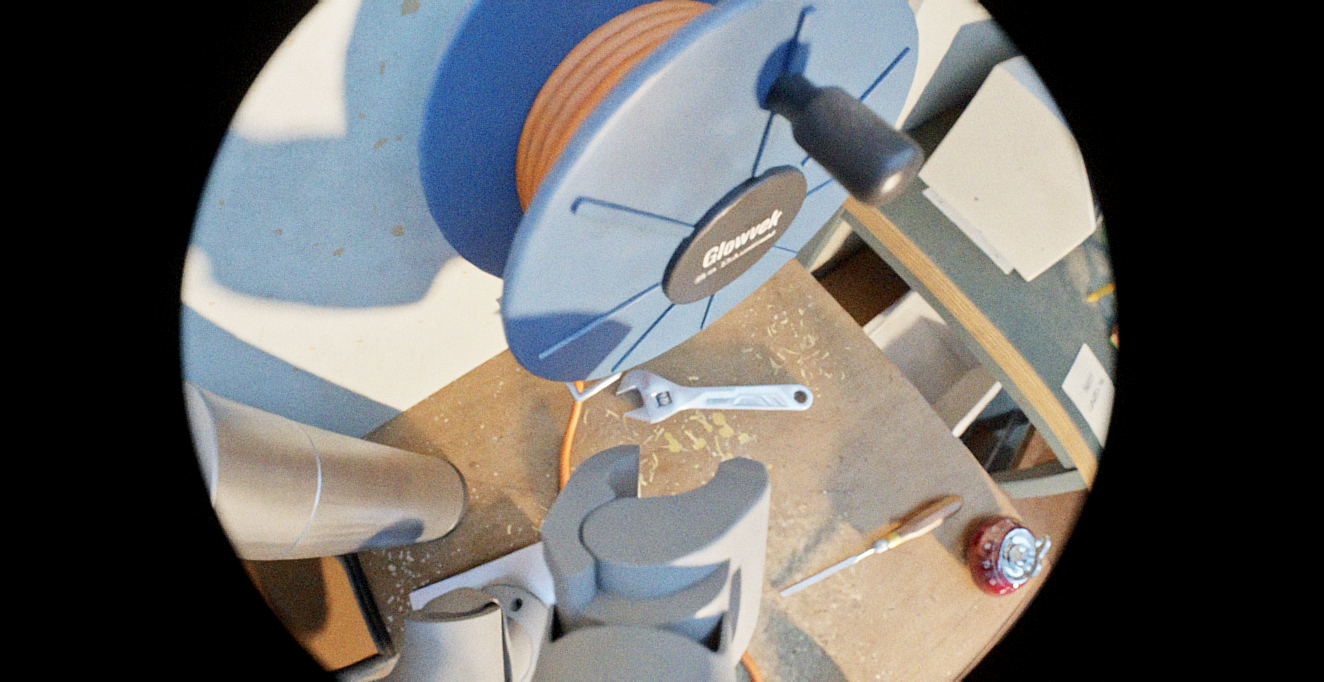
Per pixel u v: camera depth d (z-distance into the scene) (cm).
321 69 15.1
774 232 24.3
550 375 22.8
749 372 44.9
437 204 20.2
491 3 14.1
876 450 41.6
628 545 13.3
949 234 57.9
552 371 22.5
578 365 24.2
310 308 24.9
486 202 22.1
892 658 33.7
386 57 16.6
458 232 22.6
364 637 30.8
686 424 42.5
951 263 55.8
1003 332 51.6
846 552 37.7
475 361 43.6
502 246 25.7
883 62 16.6
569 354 22.0
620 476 20.4
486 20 14.5
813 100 12.5
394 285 28.2
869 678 33.0
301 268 22.2
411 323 32.5
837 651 34.2
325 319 26.4
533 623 32.8
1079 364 49.7
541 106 18.5
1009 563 33.2
